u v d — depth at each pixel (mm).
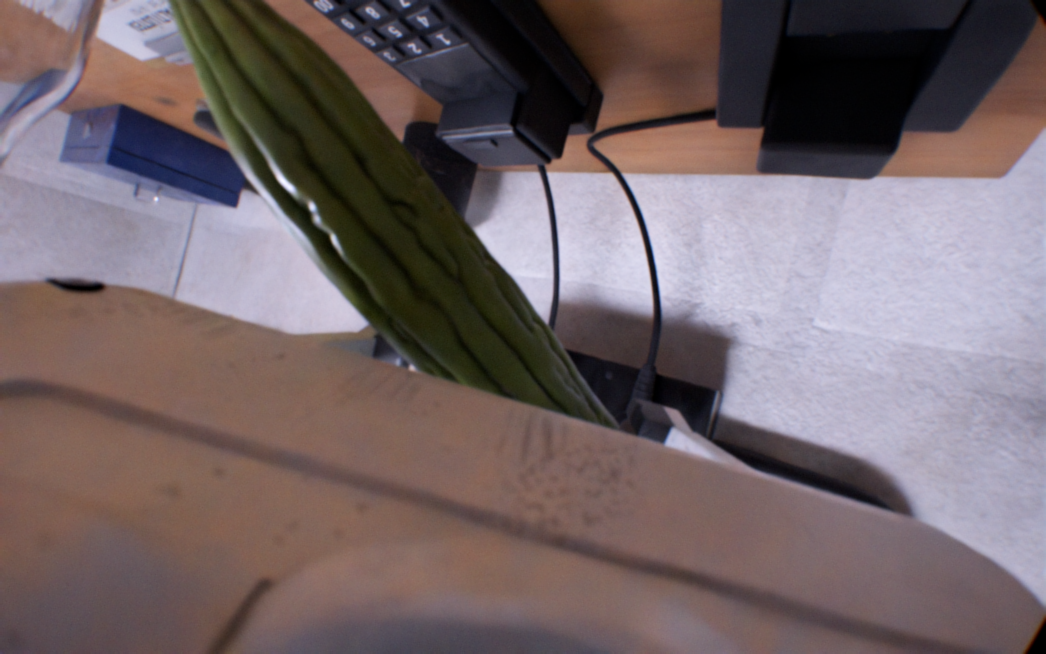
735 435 342
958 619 66
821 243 330
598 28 235
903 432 290
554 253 352
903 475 287
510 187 498
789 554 70
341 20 221
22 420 55
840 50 200
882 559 76
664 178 402
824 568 69
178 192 744
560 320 440
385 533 54
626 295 407
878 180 315
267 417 65
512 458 73
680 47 234
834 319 318
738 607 59
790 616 61
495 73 236
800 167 222
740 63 201
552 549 60
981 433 270
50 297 77
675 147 343
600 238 428
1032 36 172
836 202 328
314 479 59
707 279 369
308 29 308
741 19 180
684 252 383
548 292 453
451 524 59
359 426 69
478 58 226
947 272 289
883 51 194
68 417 57
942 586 73
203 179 718
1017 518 257
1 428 53
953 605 69
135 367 67
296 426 65
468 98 273
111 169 662
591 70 273
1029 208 272
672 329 380
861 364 307
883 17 162
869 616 61
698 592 60
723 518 74
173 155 679
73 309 77
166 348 74
